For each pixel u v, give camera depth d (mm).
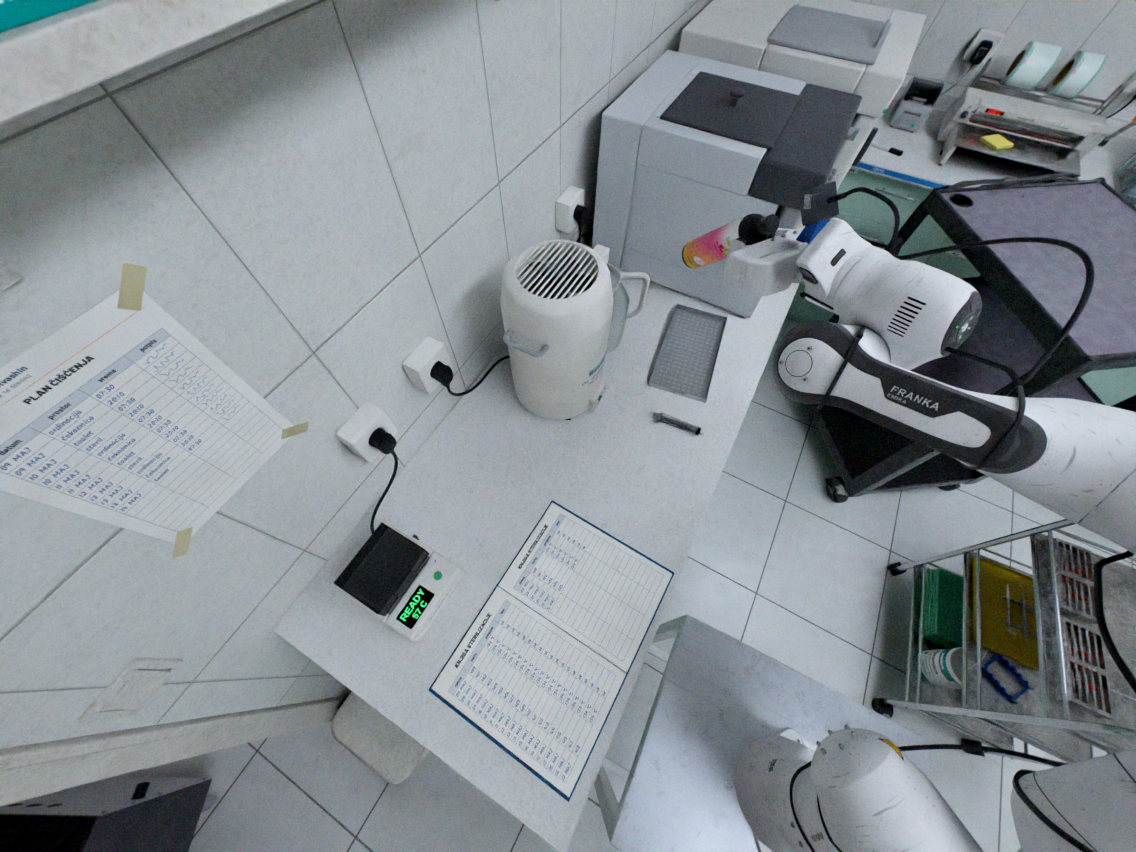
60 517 442
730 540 1814
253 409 582
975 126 1609
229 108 417
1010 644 1272
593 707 759
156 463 500
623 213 1156
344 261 610
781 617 1666
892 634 1639
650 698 1531
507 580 865
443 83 626
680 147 955
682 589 1715
